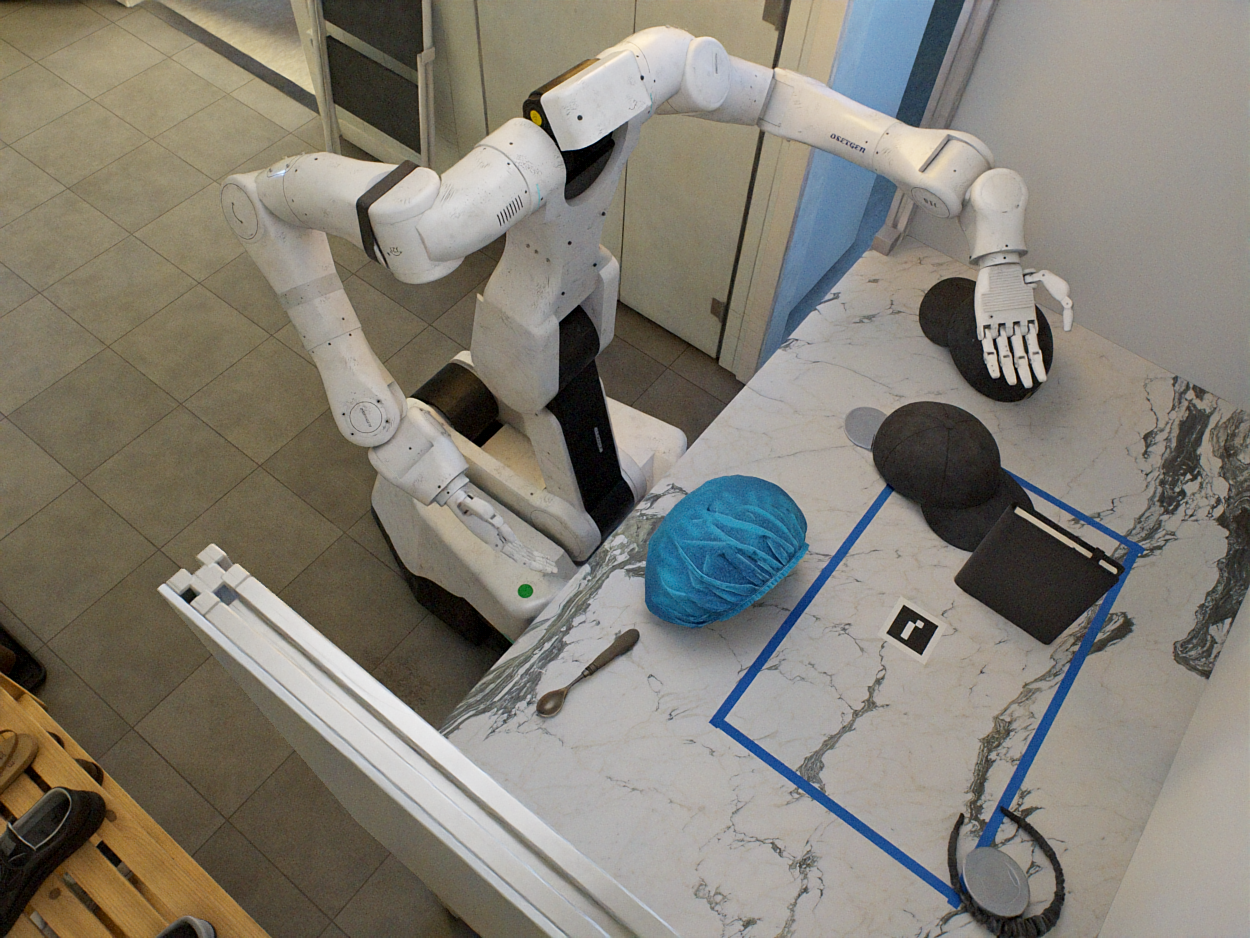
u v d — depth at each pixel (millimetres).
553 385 1512
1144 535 1492
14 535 2215
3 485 2285
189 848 1866
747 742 1282
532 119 1121
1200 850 1060
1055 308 1739
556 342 1429
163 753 1962
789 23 1754
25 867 1478
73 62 3167
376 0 2387
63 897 1513
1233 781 1090
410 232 1058
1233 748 1145
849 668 1347
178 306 2616
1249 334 1542
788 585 1414
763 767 1265
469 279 2724
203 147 2972
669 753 1269
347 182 1083
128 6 3346
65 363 2491
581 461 1705
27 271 2658
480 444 2115
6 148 2925
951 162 1318
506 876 546
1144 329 1654
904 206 1748
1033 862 1216
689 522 1273
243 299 2641
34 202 2805
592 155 1215
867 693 1328
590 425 1682
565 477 1724
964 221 1367
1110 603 1424
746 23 1812
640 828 1215
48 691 2020
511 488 1835
